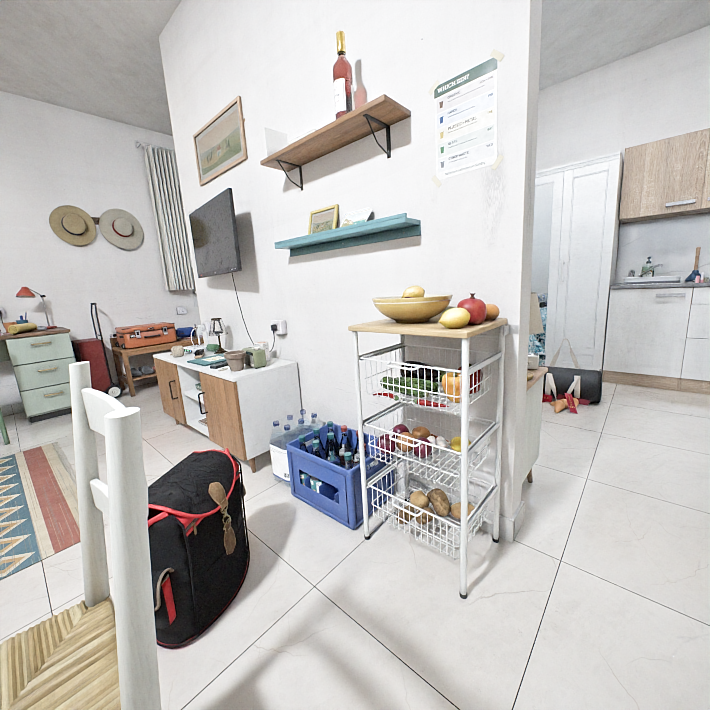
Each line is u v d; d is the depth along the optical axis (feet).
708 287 7.727
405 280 4.313
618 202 9.084
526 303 3.601
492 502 4.067
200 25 6.332
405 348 4.515
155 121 11.190
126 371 10.623
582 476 5.166
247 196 6.330
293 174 5.359
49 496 5.437
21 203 9.527
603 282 9.133
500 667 2.689
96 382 10.324
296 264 5.729
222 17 5.836
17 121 9.311
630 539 3.892
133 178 11.520
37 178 9.727
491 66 3.196
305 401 6.304
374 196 4.391
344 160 4.613
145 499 0.983
